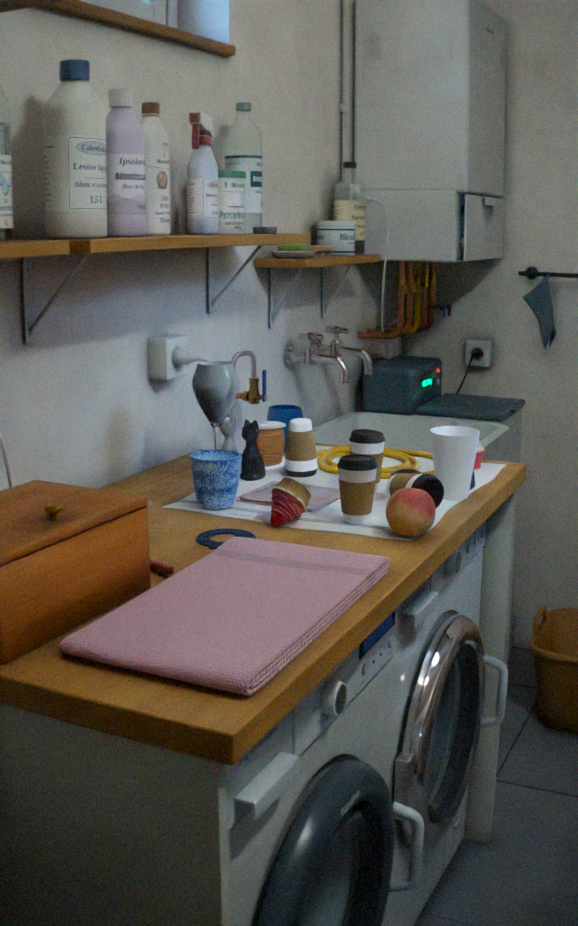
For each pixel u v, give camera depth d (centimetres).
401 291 296.7
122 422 198.5
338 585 134.6
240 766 113.7
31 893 118.3
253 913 123.9
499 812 245.4
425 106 276.7
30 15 160.5
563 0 297.4
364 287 307.1
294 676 112.9
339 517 174.0
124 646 115.0
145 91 193.4
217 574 139.7
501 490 194.0
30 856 116.8
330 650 121.2
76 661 116.1
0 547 115.2
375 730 157.1
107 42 180.4
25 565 116.3
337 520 172.2
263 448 206.8
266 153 241.6
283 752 123.4
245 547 150.4
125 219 172.4
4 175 142.8
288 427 201.2
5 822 117.4
